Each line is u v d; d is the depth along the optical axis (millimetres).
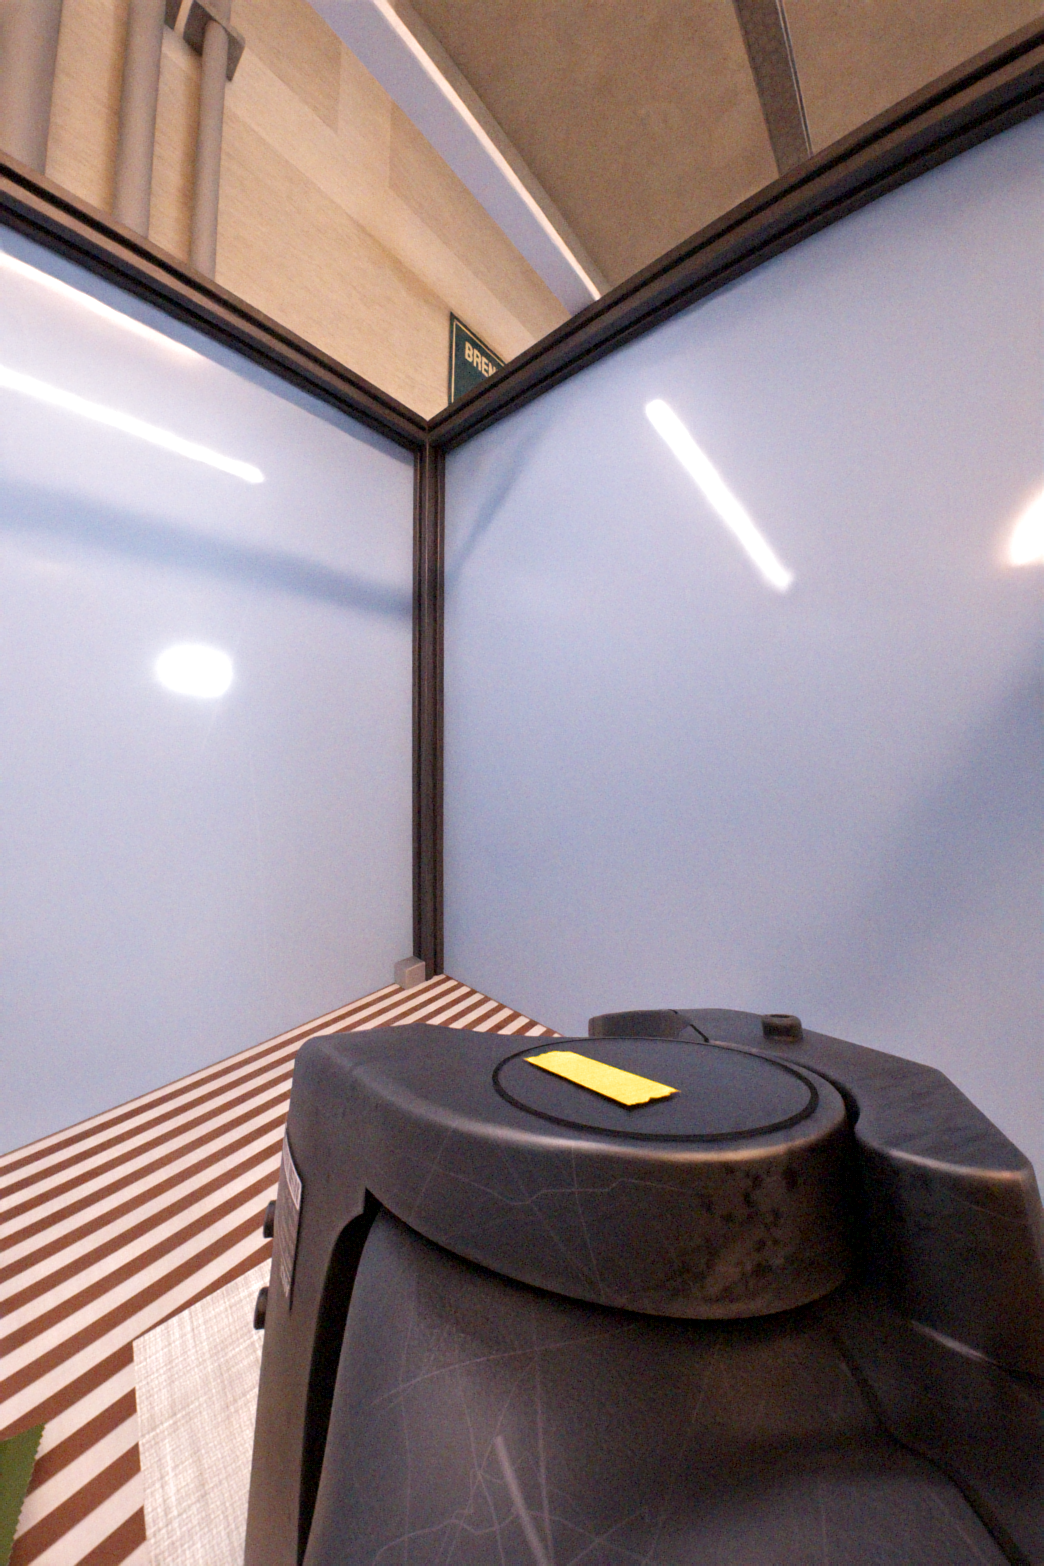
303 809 642
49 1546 192
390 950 760
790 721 442
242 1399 256
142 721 498
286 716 620
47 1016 441
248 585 578
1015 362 330
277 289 767
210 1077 535
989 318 338
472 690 737
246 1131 460
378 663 728
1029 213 318
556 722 629
